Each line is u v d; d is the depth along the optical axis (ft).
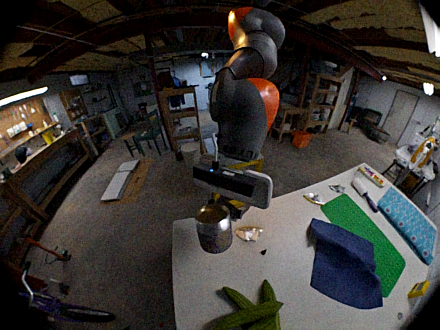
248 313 0.586
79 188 4.714
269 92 0.721
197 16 3.802
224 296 0.825
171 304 1.828
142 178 5.550
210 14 3.764
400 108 6.794
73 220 3.165
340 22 2.766
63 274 1.464
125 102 13.787
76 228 2.932
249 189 0.614
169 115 5.261
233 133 0.762
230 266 1.070
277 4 3.022
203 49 8.149
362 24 2.131
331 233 1.204
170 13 3.425
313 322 0.495
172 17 3.555
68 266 1.746
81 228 2.999
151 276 2.325
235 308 0.729
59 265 1.609
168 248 3.038
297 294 0.757
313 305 0.629
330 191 1.786
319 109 9.016
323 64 5.519
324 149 7.433
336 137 9.168
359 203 1.476
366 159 6.225
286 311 0.647
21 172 1.808
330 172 5.476
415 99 4.781
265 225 1.446
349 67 6.948
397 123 7.562
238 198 0.837
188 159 5.880
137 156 7.329
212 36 8.283
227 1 2.843
